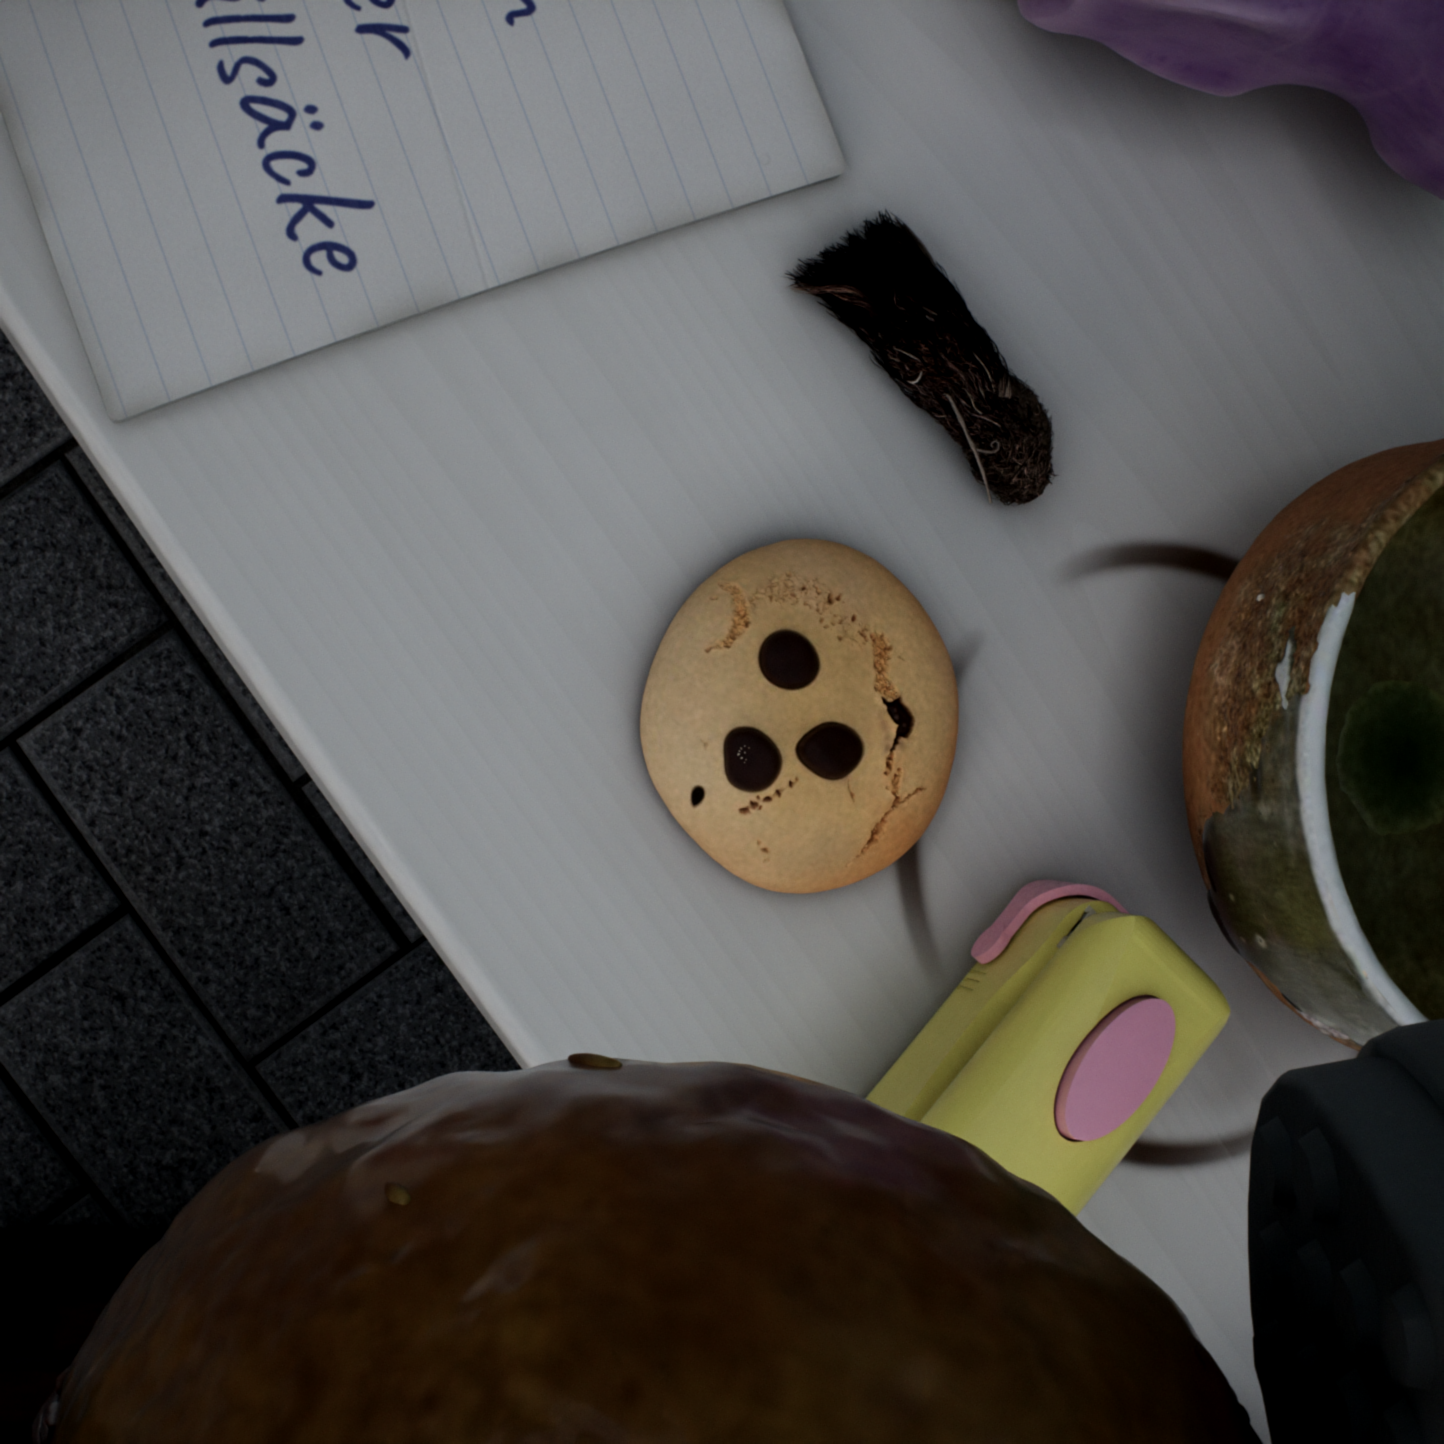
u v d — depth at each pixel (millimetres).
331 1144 63
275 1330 54
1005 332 412
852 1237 56
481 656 383
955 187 408
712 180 390
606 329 389
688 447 393
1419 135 386
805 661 380
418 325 379
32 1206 1080
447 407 380
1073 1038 368
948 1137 64
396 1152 60
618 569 390
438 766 381
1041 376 414
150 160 360
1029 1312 56
